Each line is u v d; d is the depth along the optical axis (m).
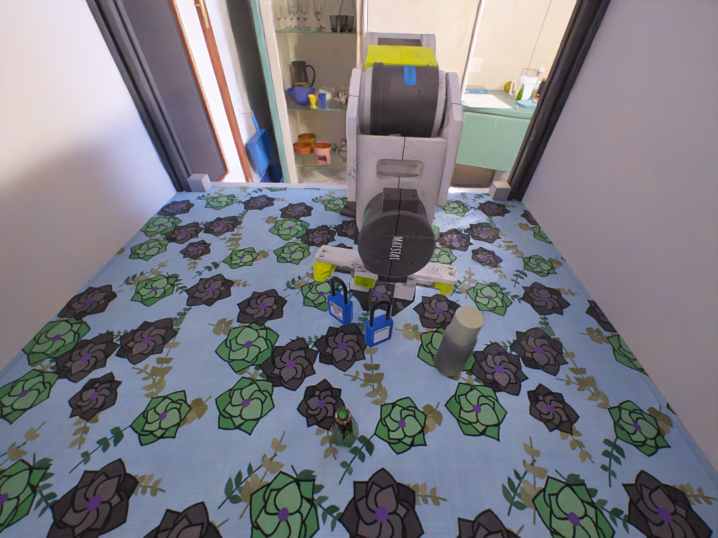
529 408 0.359
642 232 0.408
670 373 0.364
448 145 0.199
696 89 0.339
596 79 0.497
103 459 0.308
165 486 0.292
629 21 0.431
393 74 0.202
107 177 0.534
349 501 0.288
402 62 0.246
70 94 0.459
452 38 1.340
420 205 0.216
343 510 0.283
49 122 0.429
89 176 0.498
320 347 0.417
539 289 0.510
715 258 0.318
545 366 0.401
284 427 0.337
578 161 0.539
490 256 0.574
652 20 0.394
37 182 0.417
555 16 1.575
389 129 0.218
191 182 0.718
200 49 1.142
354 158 0.206
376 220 0.191
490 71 1.766
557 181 0.599
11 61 0.377
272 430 0.335
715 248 0.318
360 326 0.445
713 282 0.320
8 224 0.383
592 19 0.487
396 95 0.202
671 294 0.366
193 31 1.090
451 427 0.341
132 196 0.595
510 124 1.515
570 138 0.562
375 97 0.202
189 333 0.429
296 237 0.606
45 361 0.389
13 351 0.392
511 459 0.317
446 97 0.211
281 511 0.281
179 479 0.297
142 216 0.624
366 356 0.408
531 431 0.339
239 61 1.492
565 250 0.570
